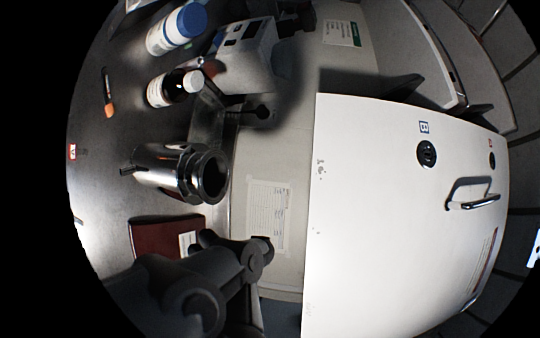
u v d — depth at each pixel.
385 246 0.132
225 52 0.248
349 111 0.158
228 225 0.374
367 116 0.157
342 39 0.509
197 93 0.290
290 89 0.469
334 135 0.153
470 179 0.142
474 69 0.251
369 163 0.148
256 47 0.246
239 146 0.437
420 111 0.159
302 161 0.427
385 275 0.125
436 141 0.152
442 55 0.398
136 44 0.074
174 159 0.116
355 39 0.510
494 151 0.148
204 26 0.145
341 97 0.161
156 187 0.119
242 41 0.253
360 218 0.139
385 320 0.107
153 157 0.116
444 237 0.129
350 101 0.160
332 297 0.121
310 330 0.108
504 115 0.167
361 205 0.141
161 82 0.134
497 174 0.140
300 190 0.413
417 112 0.158
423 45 0.209
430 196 0.140
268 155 0.431
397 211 0.139
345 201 0.142
